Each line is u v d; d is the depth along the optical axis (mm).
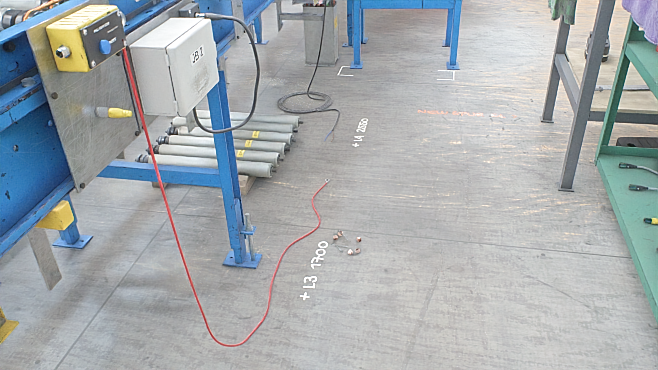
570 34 3231
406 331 1382
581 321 1390
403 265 1589
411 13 3698
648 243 1376
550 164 2025
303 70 2895
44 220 798
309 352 1337
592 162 2027
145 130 926
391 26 3475
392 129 2300
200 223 1793
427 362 1301
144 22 983
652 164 1685
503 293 1482
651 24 1141
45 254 1111
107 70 856
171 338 1389
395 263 1598
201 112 2301
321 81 2761
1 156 720
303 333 1388
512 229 1712
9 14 774
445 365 1292
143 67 922
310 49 2925
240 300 1493
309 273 1574
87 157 825
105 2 837
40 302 1513
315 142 2228
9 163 734
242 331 1400
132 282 1568
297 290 1518
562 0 1858
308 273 1574
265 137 2113
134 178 1529
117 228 1786
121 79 895
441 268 1573
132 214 1849
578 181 1925
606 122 1667
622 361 1284
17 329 1432
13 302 1516
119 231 1772
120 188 1988
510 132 2243
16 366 1332
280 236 1722
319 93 2620
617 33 3217
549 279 1521
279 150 2038
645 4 1195
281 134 2108
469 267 1573
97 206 1896
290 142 2104
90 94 820
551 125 2282
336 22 2886
